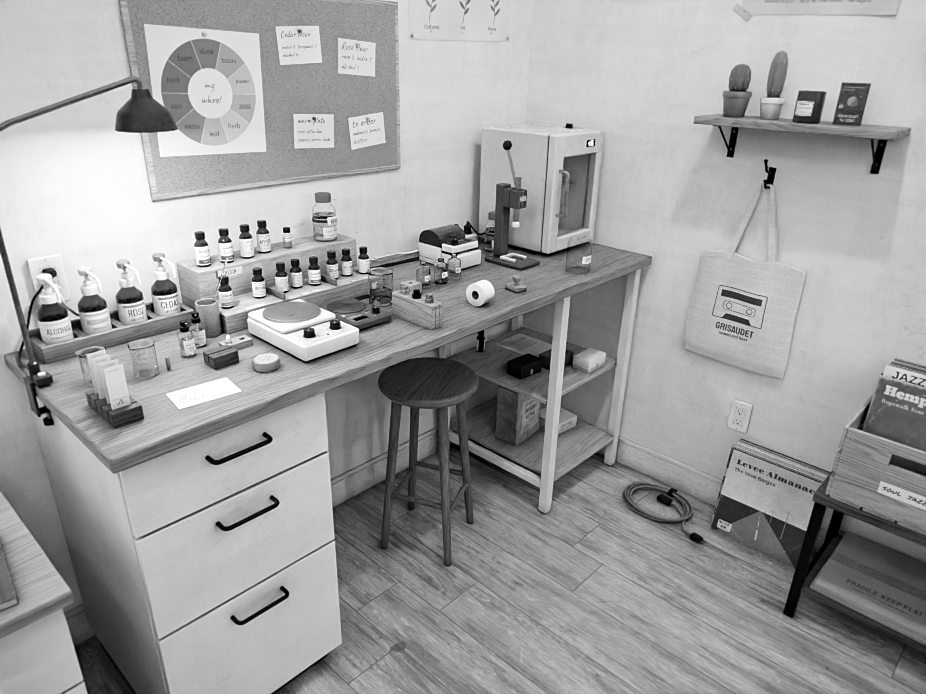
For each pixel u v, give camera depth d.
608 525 2.433
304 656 1.721
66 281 1.595
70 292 1.625
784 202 2.089
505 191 2.217
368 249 2.271
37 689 1.127
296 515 1.555
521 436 2.634
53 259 1.560
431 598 2.088
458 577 2.175
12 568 1.136
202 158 1.752
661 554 2.297
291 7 1.809
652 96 2.284
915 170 1.833
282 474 1.488
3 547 1.183
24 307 1.562
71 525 1.655
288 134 1.913
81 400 1.350
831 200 1.996
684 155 2.265
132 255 1.707
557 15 2.444
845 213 1.980
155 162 1.669
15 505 1.678
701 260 2.299
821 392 2.174
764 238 2.161
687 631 1.989
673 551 2.312
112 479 1.260
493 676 1.831
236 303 1.742
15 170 1.470
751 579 2.195
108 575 1.523
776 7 1.952
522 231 2.418
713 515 2.437
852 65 1.865
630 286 2.472
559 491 2.618
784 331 2.170
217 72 1.715
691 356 2.459
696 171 2.252
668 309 2.469
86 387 1.402
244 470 1.408
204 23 1.657
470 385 2.071
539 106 2.607
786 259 2.132
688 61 2.169
